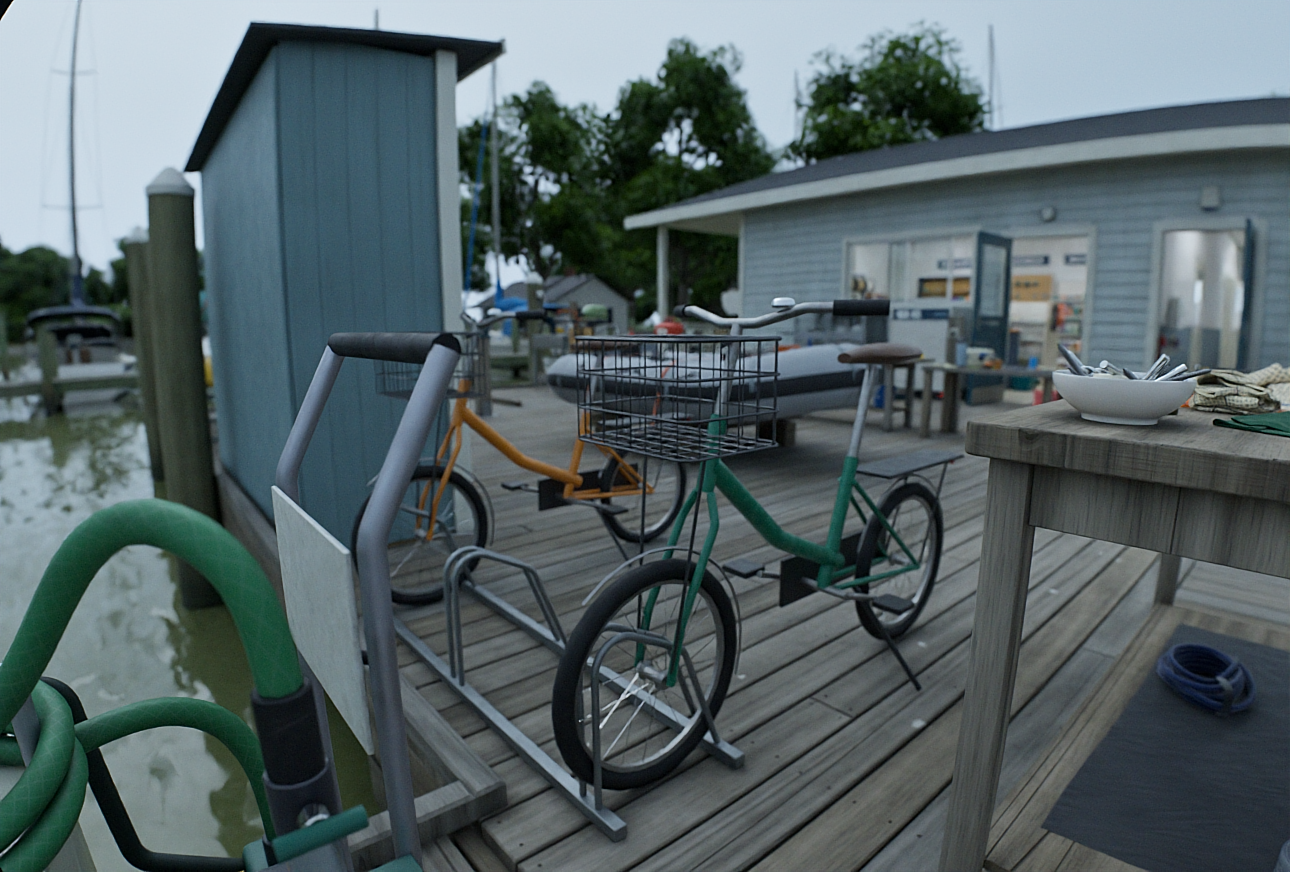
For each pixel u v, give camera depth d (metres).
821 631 2.135
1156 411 0.720
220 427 4.464
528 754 1.474
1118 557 2.747
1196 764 1.030
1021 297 12.916
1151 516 0.663
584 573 2.645
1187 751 1.068
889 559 2.059
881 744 1.541
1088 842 0.887
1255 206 6.187
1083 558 2.747
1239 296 13.800
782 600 1.772
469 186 39.427
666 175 29.313
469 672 1.884
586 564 2.741
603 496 2.758
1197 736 1.108
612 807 1.345
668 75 31.075
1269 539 0.579
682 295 33.759
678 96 29.348
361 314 2.734
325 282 2.622
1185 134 6.166
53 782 0.461
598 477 2.870
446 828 1.253
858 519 3.362
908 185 9.215
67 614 0.439
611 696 1.766
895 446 5.368
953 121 21.969
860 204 9.832
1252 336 6.381
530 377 11.945
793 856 1.204
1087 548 2.871
